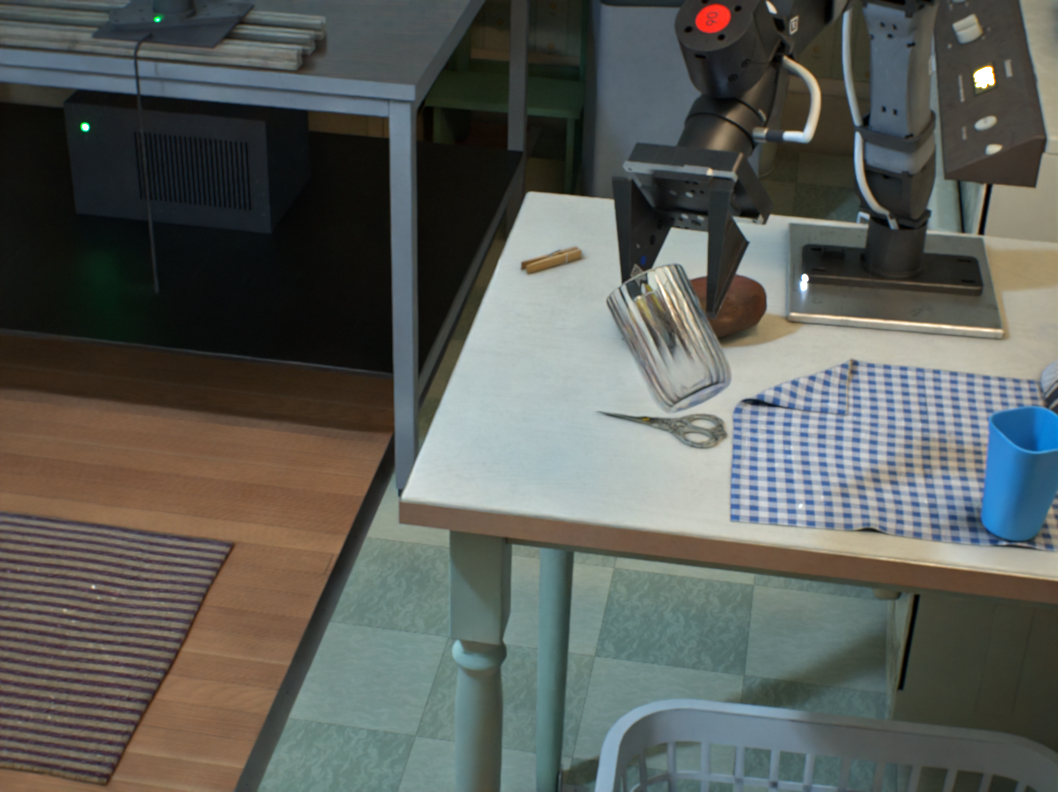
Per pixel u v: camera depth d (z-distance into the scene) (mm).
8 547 2887
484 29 4375
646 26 3495
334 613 2777
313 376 3393
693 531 1485
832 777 2490
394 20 2877
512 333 1765
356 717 2572
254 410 3283
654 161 1374
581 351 1738
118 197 3419
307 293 3197
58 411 3263
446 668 2671
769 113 1405
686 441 1596
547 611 2269
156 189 3394
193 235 3386
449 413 1634
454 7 2938
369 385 3370
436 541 2947
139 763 2478
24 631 2709
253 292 3195
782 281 1876
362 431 3231
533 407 1646
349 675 2652
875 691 2650
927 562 1459
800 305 1809
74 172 3408
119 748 2489
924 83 1697
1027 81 2178
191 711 2574
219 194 3375
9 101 4148
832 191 4181
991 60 2291
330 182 3607
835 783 2480
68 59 2718
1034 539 1483
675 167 1362
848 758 2221
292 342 3044
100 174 3400
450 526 1522
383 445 3193
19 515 2962
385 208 3509
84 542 2902
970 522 1504
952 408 1663
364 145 3772
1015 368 1731
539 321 1788
